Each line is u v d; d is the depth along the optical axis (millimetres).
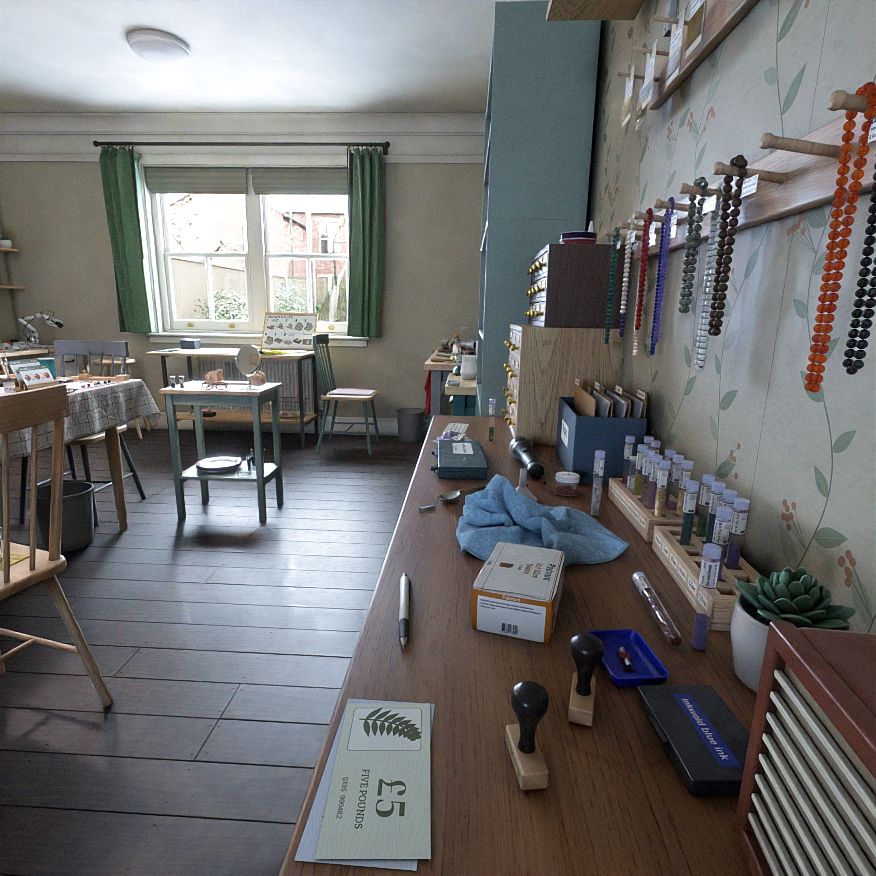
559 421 1179
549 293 1199
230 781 1304
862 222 484
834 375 515
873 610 458
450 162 4396
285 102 4068
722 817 337
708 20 777
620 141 1286
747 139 691
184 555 2487
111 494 3273
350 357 4811
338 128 4369
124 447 3055
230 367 4795
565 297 1199
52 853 1126
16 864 1102
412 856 308
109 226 4473
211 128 4420
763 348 640
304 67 3474
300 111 4248
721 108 766
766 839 291
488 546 695
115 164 4388
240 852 1134
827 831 239
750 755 306
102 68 3540
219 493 3323
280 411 4860
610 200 1362
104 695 1534
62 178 4592
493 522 758
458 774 365
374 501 3231
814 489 540
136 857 1120
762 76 659
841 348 507
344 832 322
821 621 422
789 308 590
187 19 2919
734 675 471
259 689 1620
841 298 509
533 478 1023
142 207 4543
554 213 1550
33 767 1334
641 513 765
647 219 859
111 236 4495
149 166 4541
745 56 702
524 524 740
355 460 4106
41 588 2176
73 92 3948
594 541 722
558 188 1534
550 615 503
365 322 4548
